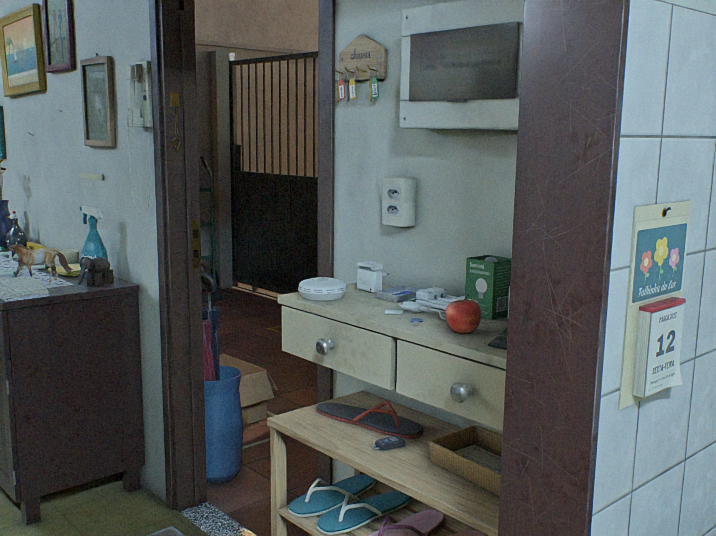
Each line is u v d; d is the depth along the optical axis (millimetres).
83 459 2710
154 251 2639
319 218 1942
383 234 1773
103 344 2699
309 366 4445
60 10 2979
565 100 856
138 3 2525
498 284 1453
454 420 1671
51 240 3357
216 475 2932
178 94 2495
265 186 6201
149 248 2665
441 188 1623
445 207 1621
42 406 2583
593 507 913
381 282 1693
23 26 3274
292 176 5891
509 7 1345
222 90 6314
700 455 1110
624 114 831
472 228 1572
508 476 978
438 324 1416
